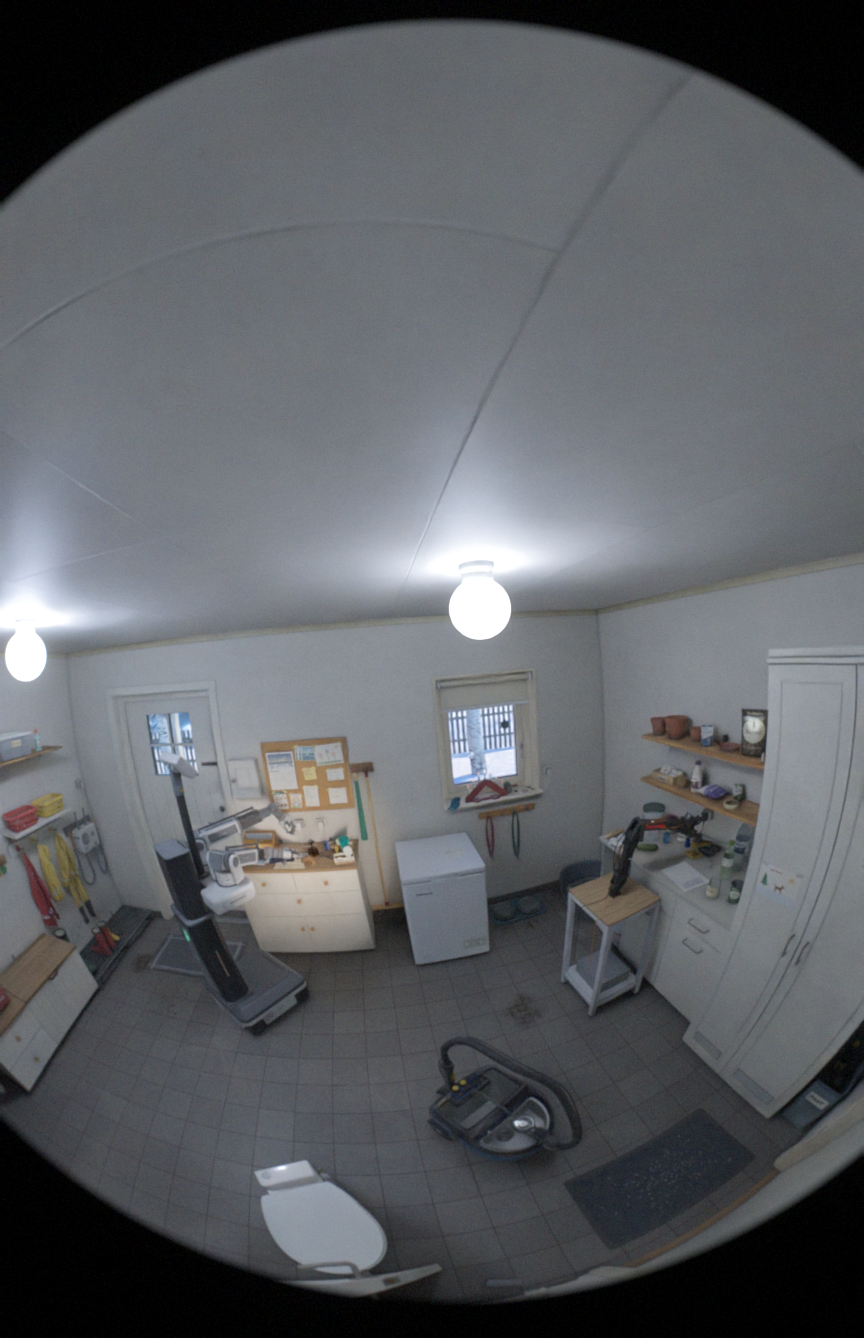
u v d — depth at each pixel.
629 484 0.609
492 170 0.083
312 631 2.514
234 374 0.258
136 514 0.475
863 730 0.589
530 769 2.990
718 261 0.116
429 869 2.126
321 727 2.524
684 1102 0.586
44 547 0.431
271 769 2.422
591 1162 0.417
